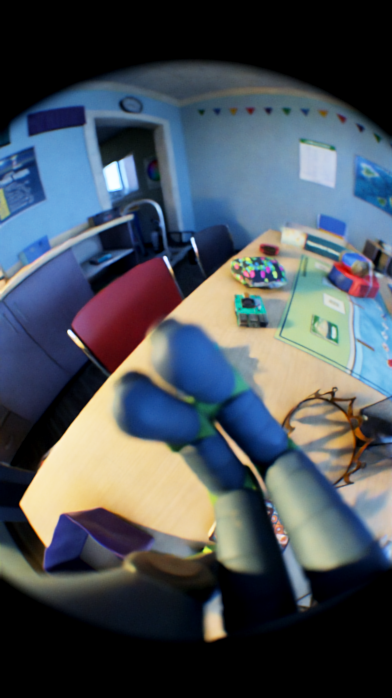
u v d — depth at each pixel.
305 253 0.532
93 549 0.086
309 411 0.183
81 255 1.135
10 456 0.593
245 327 0.286
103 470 0.162
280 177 1.069
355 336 0.245
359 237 1.005
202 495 0.142
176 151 1.128
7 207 0.344
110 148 1.278
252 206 1.583
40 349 0.769
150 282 0.473
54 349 0.863
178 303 0.579
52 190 0.568
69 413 0.982
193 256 1.970
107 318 0.388
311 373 0.216
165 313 0.546
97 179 0.793
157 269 0.481
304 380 0.212
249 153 0.965
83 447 0.180
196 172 1.473
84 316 0.336
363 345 0.229
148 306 0.488
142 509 0.133
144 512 0.130
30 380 0.745
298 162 0.777
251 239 1.980
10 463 0.619
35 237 0.703
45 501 0.118
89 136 0.380
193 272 2.001
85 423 0.203
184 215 1.965
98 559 0.076
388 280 0.450
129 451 0.178
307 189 1.007
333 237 0.574
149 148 1.254
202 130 0.839
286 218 1.470
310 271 0.416
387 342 0.222
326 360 0.223
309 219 1.297
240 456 0.165
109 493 0.143
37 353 0.756
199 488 0.147
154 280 0.483
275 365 0.233
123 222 0.946
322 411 0.179
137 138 1.083
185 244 2.069
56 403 1.032
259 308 0.293
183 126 0.822
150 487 0.150
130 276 0.416
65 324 0.882
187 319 0.312
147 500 0.140
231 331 0.283
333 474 0.124
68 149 0.373
